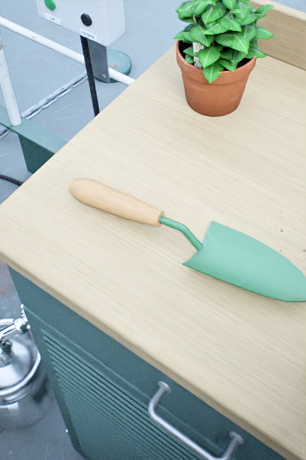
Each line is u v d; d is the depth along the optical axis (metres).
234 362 0.613
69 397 1.045
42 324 0.854
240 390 0.594
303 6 2.482
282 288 0.655
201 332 0.635
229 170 0.788
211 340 0.629
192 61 0.790
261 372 0.606
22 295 0.824
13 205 0.752
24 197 0.761
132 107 0.871
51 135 1.699
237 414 0.581
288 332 0.634
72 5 1.121
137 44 2.321
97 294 0.667
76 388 0.969
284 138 0.826
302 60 0.912
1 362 1.249
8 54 2.288
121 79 1.298
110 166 0.795
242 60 0.815
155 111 0.865
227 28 0.737
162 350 0.622
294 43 0.901
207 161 0.799
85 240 0.716
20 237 0.720
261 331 0.635
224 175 0.782
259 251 0.688
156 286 0.673
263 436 0.574
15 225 0.732
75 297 0.665
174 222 0.695
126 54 2.225
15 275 0.786
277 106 0.869
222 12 0.745
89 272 0.686
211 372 0.606
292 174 0.782
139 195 0.761
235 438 0.658
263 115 0.857
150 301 0.660
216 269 0.674
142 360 0.695
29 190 0.768
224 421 0.658
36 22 2.426
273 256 0.682
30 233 0.723
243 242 0.698
